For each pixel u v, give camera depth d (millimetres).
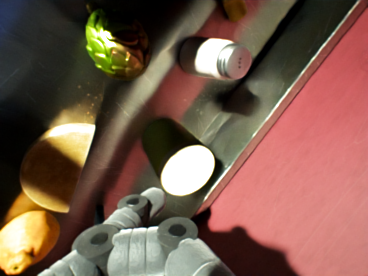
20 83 225
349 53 259
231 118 331
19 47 213
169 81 298
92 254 91
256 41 333
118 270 91
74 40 229
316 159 230
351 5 262
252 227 248
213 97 344
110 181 328
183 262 85
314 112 256
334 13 276
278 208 236
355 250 176
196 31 284
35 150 236
